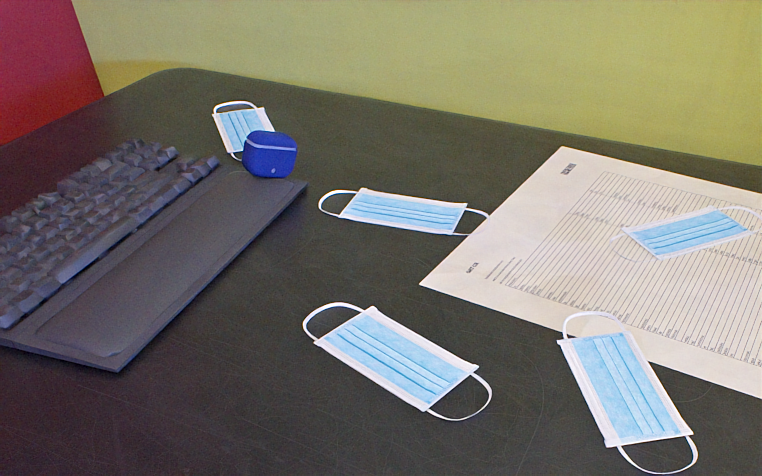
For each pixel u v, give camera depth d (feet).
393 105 3.381
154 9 3.726
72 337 1.947
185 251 2.285
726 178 2.895
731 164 3.000
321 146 3.016
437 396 1.878
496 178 2.839
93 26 3.936
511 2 3.072
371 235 2.488
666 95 3.099
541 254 2.424
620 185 2.821
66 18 3.873
